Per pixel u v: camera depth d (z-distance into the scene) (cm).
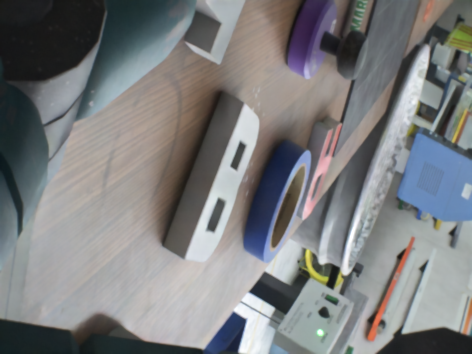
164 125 43.8
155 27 13.0
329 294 298.1
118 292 46.2
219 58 42.8
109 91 12.6
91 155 36.5
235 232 67.7
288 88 67.1
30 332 5.2
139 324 52.0
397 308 705.4
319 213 198.9
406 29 123.9
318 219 200.1
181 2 13.4
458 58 963.2
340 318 287.0
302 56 61.2
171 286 55.8
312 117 80.8
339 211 195.5
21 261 33.4
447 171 565.1
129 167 41.2
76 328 42.0
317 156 83.1
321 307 285.8
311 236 206.6
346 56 60.8
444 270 790.2
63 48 10.7
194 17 41.9
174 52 41.4
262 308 592.2
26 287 34.7
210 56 42.2
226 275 70.2
